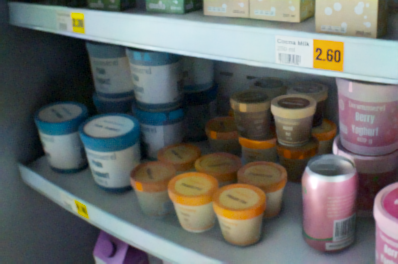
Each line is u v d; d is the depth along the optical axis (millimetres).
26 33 653
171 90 696
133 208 580
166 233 533
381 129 558
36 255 647
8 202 603
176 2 557
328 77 791
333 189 484
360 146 569
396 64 389
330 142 734
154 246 513
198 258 483
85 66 792
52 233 695
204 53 463
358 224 574
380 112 551
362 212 588
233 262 488
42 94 693
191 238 528
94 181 636
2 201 590
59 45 727
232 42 447
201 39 461
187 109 727
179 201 523
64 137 625
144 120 691
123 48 709
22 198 635
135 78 684
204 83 791
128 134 604
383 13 447
